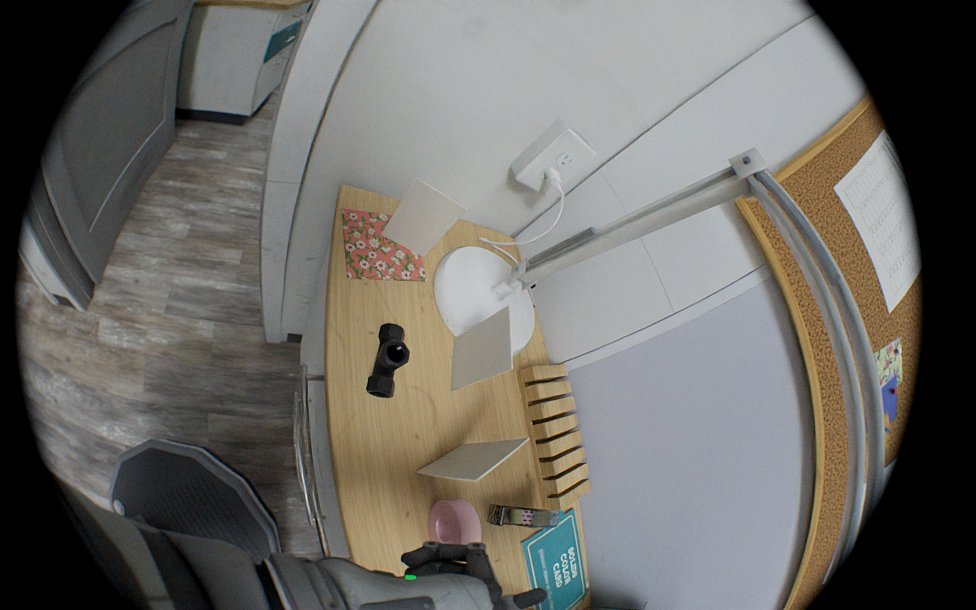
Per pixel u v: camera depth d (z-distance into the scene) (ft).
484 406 1.239
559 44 0.805
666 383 1.094
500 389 1.337
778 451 0.547
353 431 0.866
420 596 0.300
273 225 1.428
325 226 1.621
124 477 0.714
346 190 1.290
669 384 1.081
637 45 0.750
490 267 1.558
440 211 1.164
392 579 0.327
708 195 0.560
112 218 1.450
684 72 0.824
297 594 0.190
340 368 0.939
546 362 1.632
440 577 0.357
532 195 1.714
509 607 0.409
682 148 1.054
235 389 2.539
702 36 0.576
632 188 1.322
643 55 0.795
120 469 0.715
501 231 2.023
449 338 1.291
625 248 1.354
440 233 1.267
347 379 0.937
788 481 0.442
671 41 0.675
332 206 1.486
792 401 0.554
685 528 0.787
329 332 0.969
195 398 2.139
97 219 1.081
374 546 0.694
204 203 2.959
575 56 0.856
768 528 0.417
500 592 0.359
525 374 1.393
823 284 0.204
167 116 1.979
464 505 0.801
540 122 1.206
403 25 0.677
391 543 0.731
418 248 1.360
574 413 1.423
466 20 0.696
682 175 1.072
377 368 0.958
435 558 0.540
